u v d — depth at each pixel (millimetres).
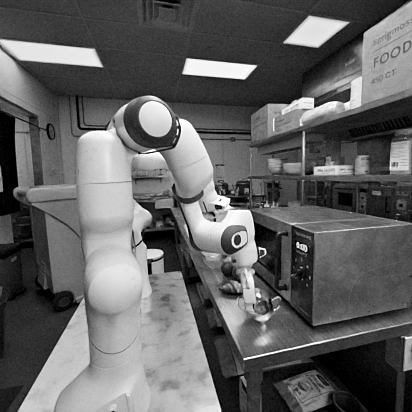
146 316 891
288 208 1161
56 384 604
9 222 3155
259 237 1098
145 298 1024
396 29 954
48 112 4484
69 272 2455
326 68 3547
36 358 1780
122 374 491
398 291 776
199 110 5664
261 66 3806
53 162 4615
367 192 3450
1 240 2978
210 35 2928
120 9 2455
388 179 1008
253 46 3211
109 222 461
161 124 451
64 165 5064
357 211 3665
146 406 533
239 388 1099
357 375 1210
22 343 1946
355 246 716
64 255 2413
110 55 3374
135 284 426
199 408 535
